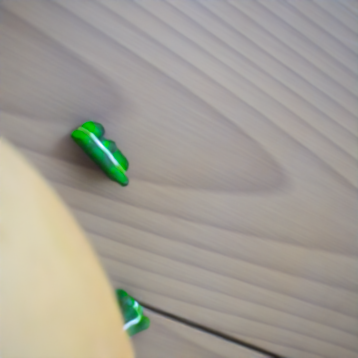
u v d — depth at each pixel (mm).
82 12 258
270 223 311
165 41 272
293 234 317
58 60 258
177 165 287
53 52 257
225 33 281
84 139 250
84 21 259
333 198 320
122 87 270
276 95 297
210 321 310
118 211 281
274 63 293
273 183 306
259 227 309
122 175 260
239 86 289
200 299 306
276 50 292
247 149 297
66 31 257
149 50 271
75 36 259
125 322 268
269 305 321
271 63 292
